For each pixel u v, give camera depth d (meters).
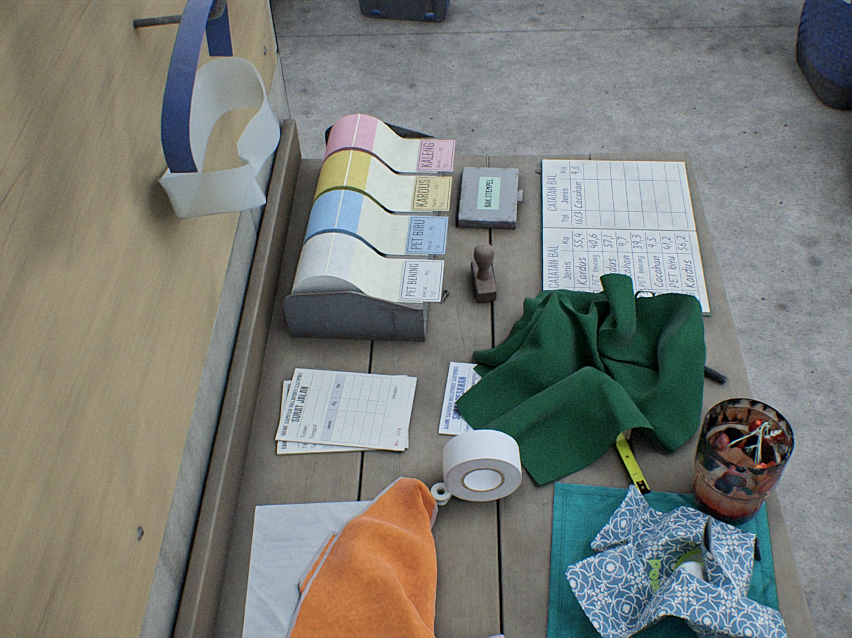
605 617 0.888
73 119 0.576
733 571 0.909
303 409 1.100
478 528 0.991
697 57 3.087
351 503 1.017
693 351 1.052
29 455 0.515
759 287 2.378
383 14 3.310
